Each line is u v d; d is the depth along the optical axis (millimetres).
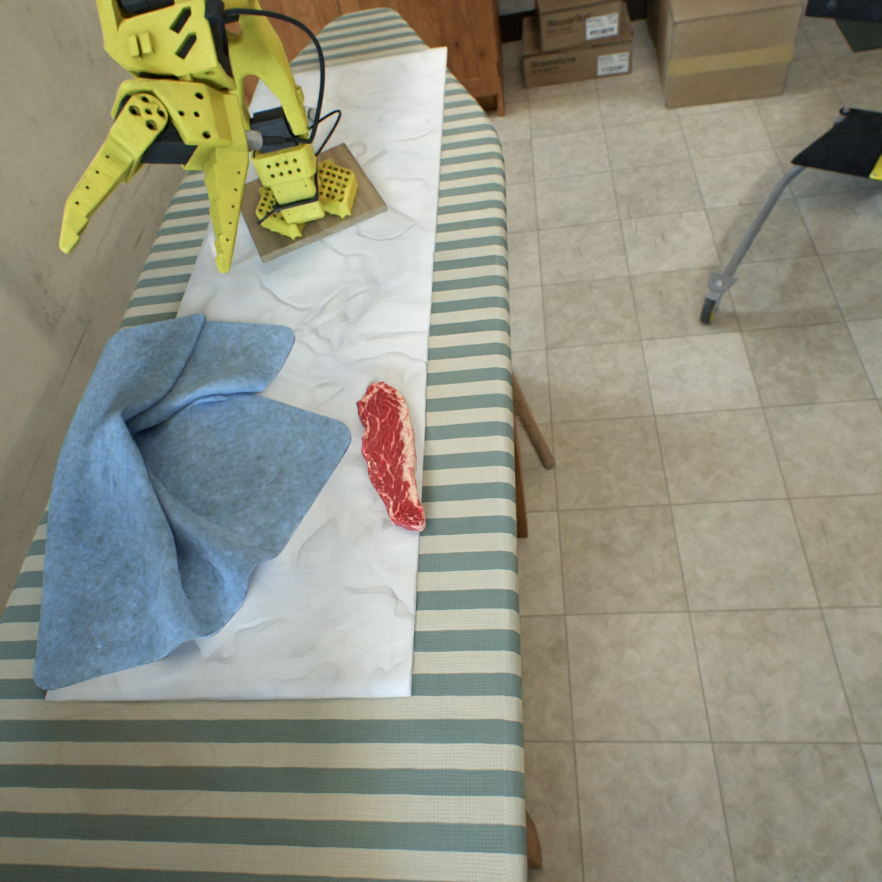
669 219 1916
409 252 681
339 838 401
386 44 941
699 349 1645
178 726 457
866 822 1072
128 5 387
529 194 2093
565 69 2362
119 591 518
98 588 523
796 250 1764
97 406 640
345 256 695
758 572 1320
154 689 471
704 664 1246
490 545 489
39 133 763
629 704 1232
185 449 586
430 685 441
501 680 435
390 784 413
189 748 448
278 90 580
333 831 404
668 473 1475
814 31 2296
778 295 1692
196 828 419
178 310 697
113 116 390
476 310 622
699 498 1429
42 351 744
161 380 616
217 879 401
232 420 595
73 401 786
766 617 1271
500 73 2304
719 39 2016
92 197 362
